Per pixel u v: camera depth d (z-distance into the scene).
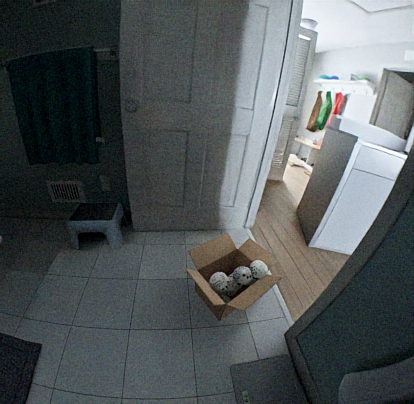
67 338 0.696
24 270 0.950
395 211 0.373
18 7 0.593
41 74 0.800
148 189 1.236
